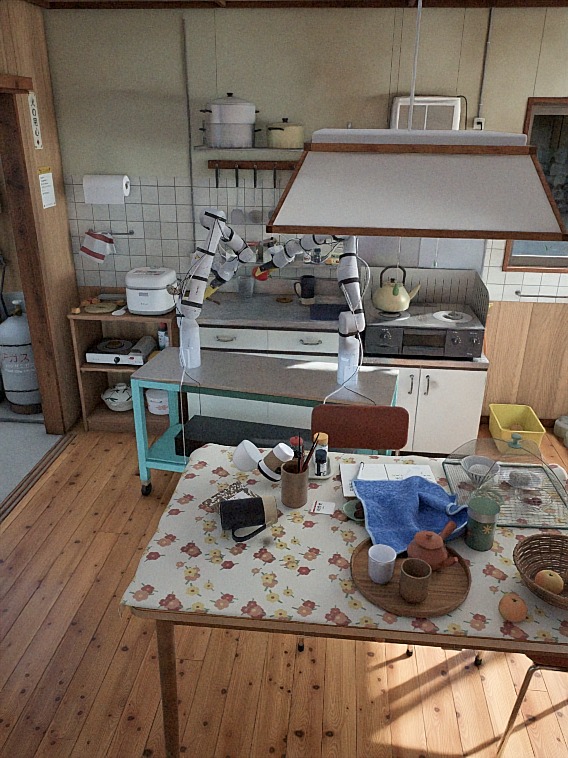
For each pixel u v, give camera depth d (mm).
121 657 2147
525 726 1919
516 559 1482
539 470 1999
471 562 1581
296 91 3187
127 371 3496
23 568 2563
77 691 2018
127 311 3455
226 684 2049
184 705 1974
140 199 3487
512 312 3536
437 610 1394
